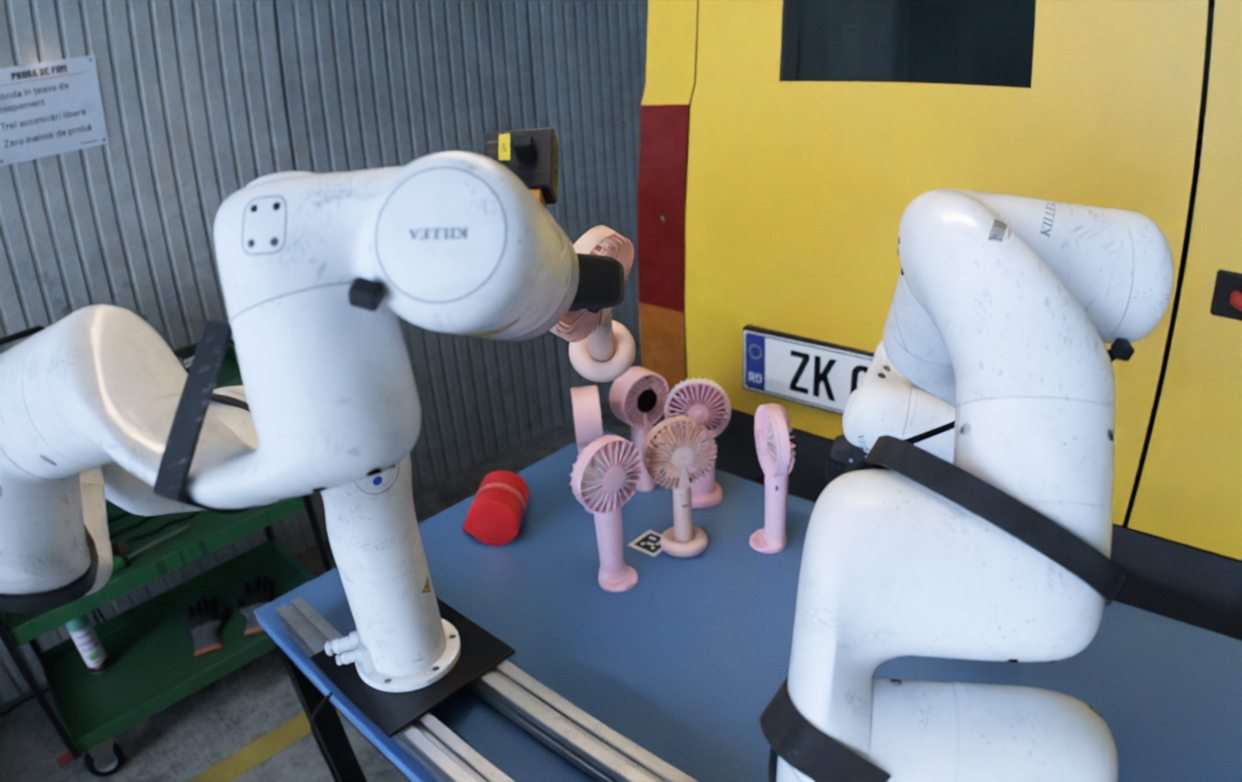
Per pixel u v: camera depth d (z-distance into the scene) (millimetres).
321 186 282
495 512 1080
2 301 1508
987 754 308
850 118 1058
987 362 351
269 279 278
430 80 2362
